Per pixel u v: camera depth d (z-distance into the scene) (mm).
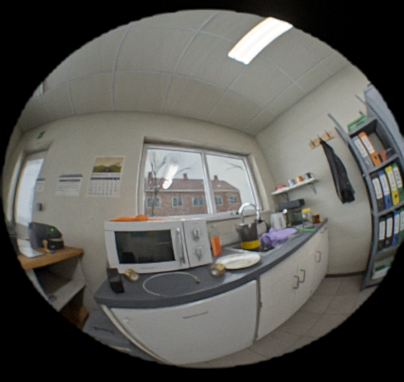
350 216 640
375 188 291
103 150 820
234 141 1573
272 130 1574
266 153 1738
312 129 999
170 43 327
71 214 544
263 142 1770
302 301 398
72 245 460
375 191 291
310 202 1124
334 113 646
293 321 253
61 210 500
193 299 238
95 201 679
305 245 568
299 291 420
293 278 436
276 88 907
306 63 356
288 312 322
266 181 1535
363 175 456
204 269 446
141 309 175
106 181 764
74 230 517
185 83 875
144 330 114
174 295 232
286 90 902
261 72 709
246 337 174
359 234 482
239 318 247
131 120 1042
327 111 721
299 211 1108
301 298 405
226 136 1545
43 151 514
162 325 156
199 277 364
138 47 271
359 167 543
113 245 365
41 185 407
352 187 602
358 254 399
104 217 676
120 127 960
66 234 464
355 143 422
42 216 355
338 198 801
